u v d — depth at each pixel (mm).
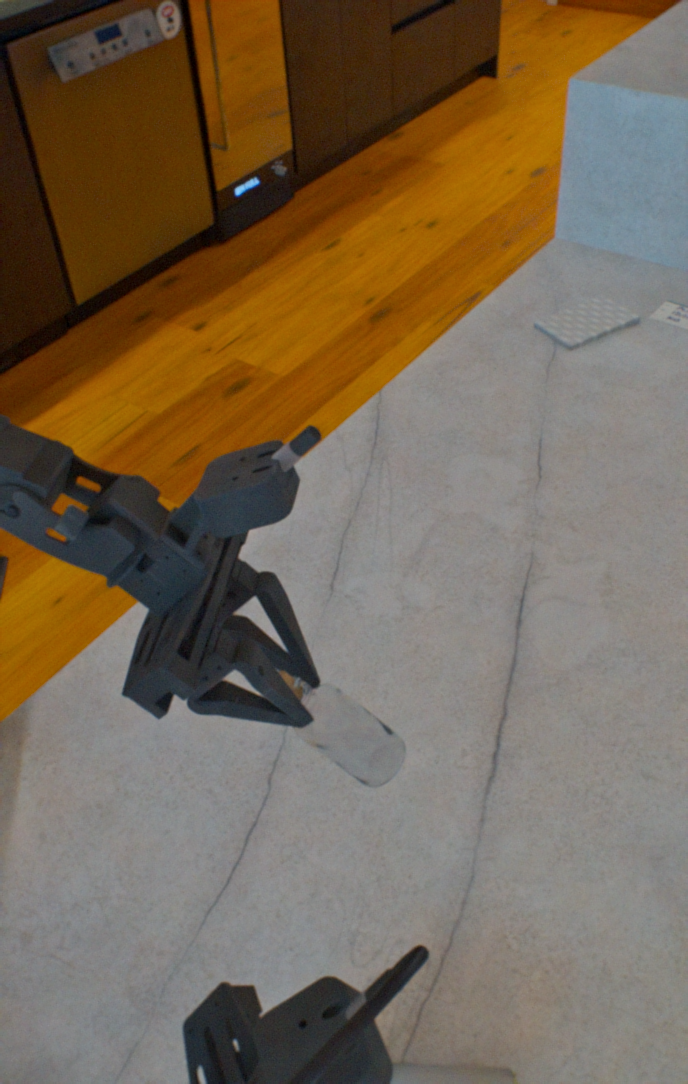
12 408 2698
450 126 3994
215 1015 510
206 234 3301
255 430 2574
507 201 3476
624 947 684
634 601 917
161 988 679
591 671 860
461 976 675
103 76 2654
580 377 1182
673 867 725
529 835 749
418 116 4079
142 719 845
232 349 2862
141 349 2885
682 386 1159
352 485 1057
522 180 3594
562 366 1201
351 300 3032
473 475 1060
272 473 509
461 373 1200
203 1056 507
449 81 4055
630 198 1341
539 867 730
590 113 1304
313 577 960
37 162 2592
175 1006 670
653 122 1263
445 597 932
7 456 523
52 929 713
